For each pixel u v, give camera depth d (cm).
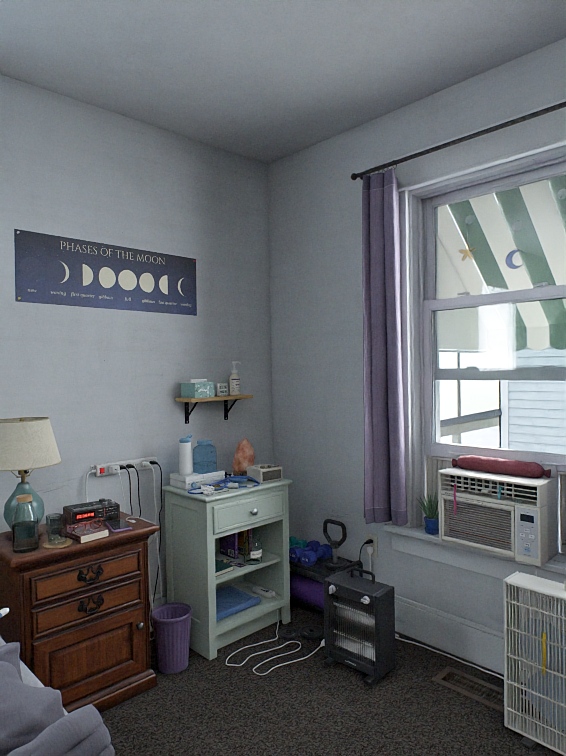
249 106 246.8
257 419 312.3
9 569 189.2
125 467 245.6
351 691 211.2
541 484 200.1
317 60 210.8
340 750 178.8
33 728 90.4
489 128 207.0
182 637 226.5
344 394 280.0
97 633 199.4
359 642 229.6
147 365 262.6
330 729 189.3
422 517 254.2
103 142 246.7
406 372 249.9
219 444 293.2
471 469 227.9
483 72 221.6
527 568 212.7
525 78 209.7
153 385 264.9
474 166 221.5
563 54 199.6
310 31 192.5
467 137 213.5
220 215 293.4
